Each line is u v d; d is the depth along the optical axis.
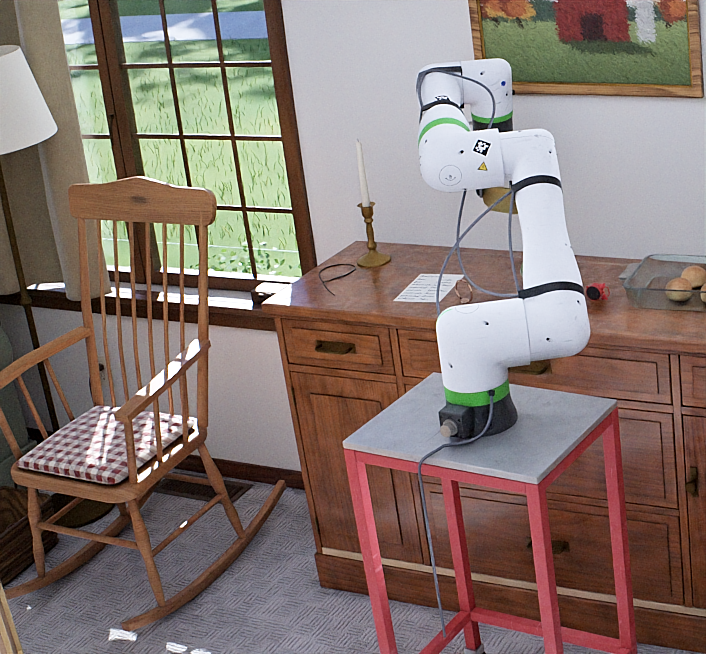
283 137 3.889
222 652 3.573
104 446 3.688
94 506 4.269
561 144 3.625
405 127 3.757
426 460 2.775
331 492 3.702
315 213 3.965
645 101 3.502
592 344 3.248
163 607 3.678
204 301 3.784
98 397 3.979
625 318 3.287
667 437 3.289
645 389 3.253
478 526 3.578
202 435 3.837
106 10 4.037
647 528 3.406
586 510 3.450
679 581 3.442
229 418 4.387
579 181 3.650
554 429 2.858
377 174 3.845
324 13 3.702
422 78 3.254
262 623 3.695
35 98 3.790
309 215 3.971
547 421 2.893
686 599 3.457
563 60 3.518
